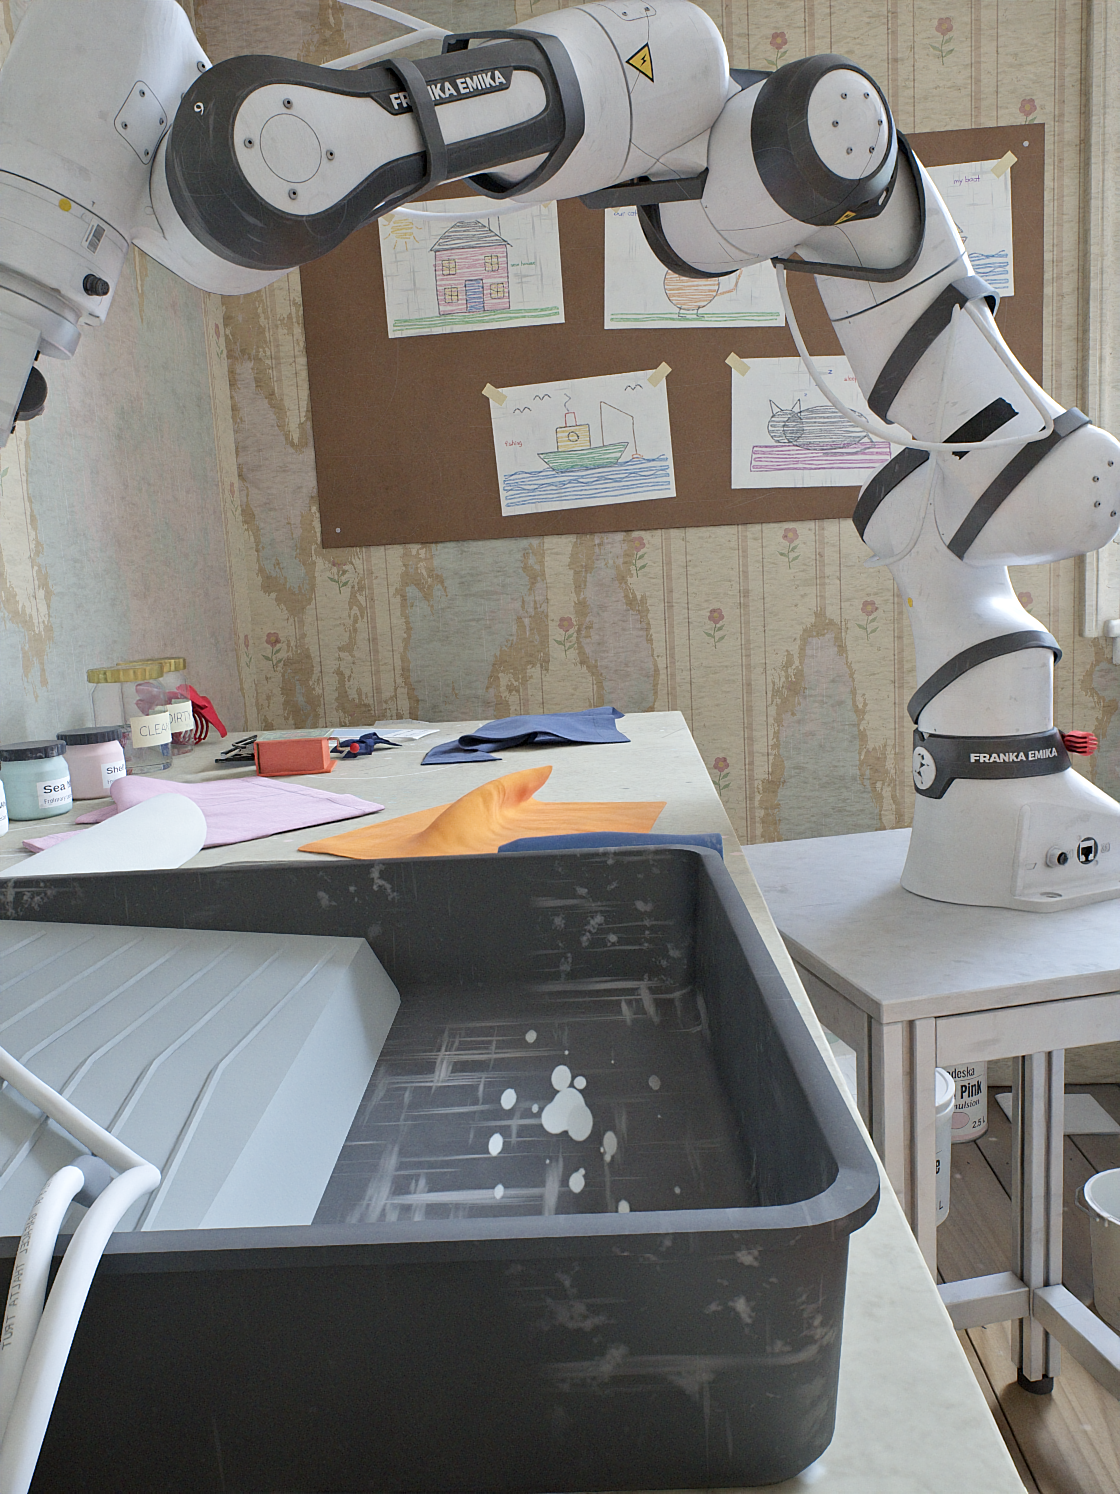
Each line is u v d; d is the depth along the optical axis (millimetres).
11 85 622
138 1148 319
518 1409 227
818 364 1993
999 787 977
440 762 1169
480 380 2031
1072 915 946
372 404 2048
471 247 1997
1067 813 984
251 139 585
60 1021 402
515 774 893
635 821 851
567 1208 334
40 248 625
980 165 1930
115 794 1009
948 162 1933
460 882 505
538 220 1984
